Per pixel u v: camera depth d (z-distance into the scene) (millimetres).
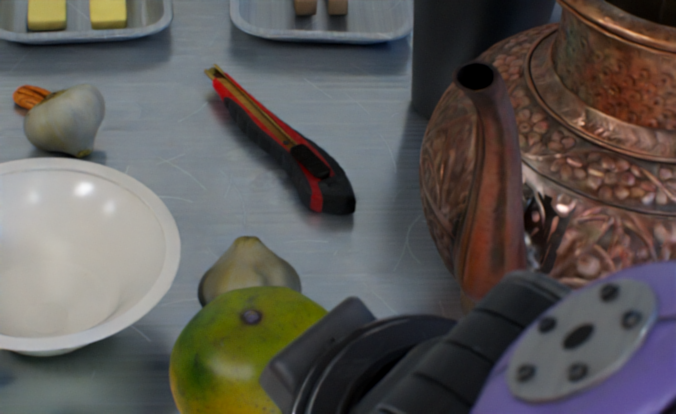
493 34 694
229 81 755
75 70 771
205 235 666
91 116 686
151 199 609
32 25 791
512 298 245
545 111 537
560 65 537
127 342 603
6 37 767
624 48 500
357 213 689
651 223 507
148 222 604
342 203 679
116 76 769
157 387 583
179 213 678
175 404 576
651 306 189
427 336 323
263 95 765
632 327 187
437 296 644
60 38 771
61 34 772
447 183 554
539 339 203
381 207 694
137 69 777
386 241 673
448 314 635
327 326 341
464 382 235
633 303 193
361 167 720
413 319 324
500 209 482
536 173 522
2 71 765
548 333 203
